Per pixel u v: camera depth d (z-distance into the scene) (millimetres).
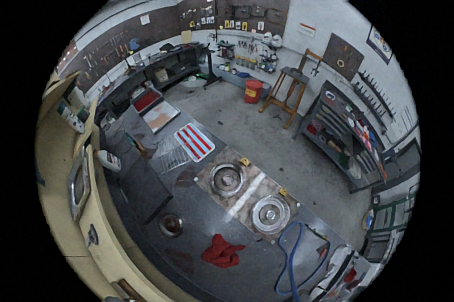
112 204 337
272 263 340
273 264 336
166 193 439
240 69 2102
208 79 2089
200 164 560
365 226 728
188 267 329
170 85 2385
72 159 166
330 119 955
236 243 399
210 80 2152
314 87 1326
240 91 2189
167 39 1779
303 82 1069
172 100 2082
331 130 1046
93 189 142
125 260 87
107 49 669
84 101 247
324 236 351
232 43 1621
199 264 343
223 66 2123
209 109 1928
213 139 623
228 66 2034
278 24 810
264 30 1040
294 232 407
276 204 447
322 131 1523
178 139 619
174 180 521
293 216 433
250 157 1538
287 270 307
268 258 356
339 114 817
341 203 1169
